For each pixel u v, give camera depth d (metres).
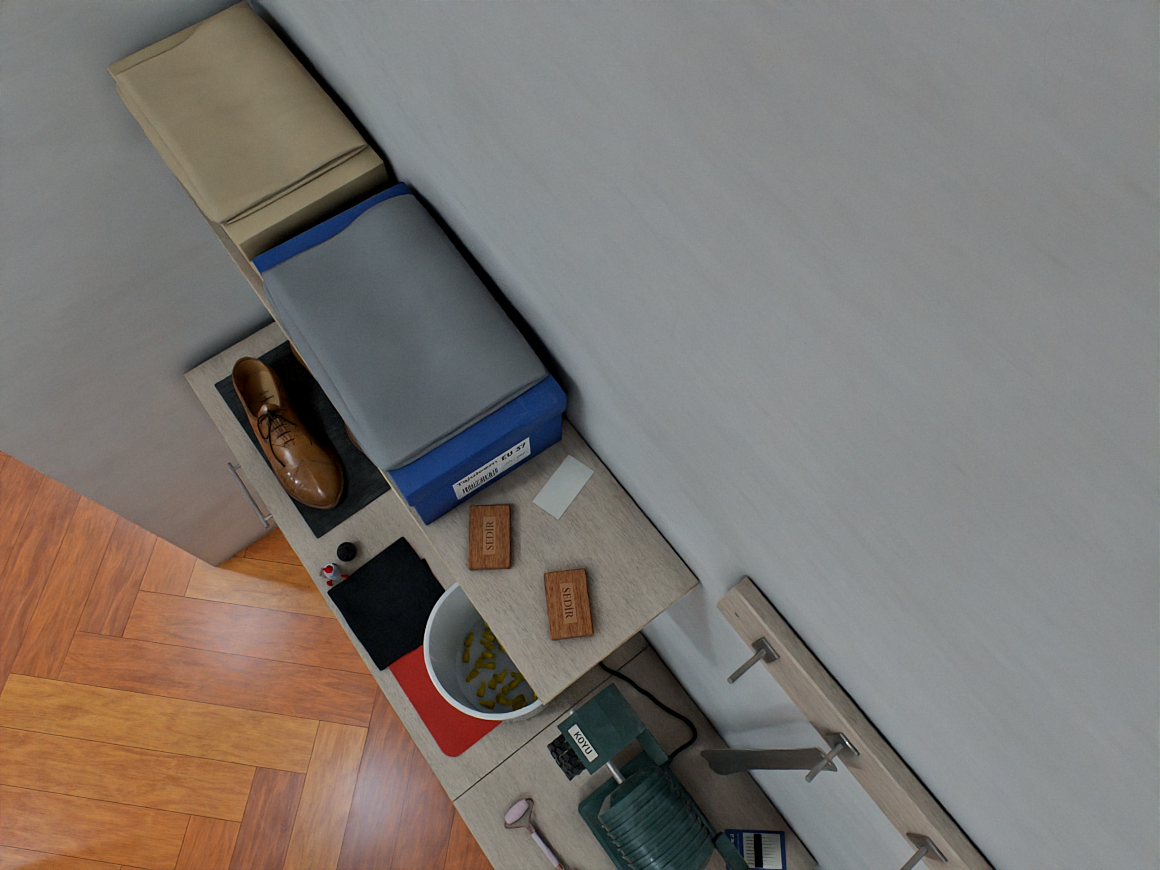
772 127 0.338
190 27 0.974
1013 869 0.582
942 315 0.318
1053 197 0.248
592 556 0.844
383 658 1.283
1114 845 0.443
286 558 2.244
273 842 1.964
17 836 1.961
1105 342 0.262
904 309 0.334
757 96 0.334
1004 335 0.297
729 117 0.358
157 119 0.902
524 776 1.227
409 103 0.730
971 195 0.273
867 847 0.896
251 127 0.896
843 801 0.868
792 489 0.524
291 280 0.821
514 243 0.710
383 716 2.083
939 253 0.300
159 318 1.371
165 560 2.236
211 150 0.883
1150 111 0.210
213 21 0.943
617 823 1.055
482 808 1.208
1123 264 0.241
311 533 1.373
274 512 1.387
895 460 0.404
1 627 2.158
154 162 1.133
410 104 0.729
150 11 0.971
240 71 0.916
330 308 0.805
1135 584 0.314
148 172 1.139
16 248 1.102
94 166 1.081
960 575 0.416
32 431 1.389
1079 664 0.374
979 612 0.421
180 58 0.940
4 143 0.983
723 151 0.376
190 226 1.260
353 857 1.954
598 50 0.415
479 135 0.629
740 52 0.328
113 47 0.976
